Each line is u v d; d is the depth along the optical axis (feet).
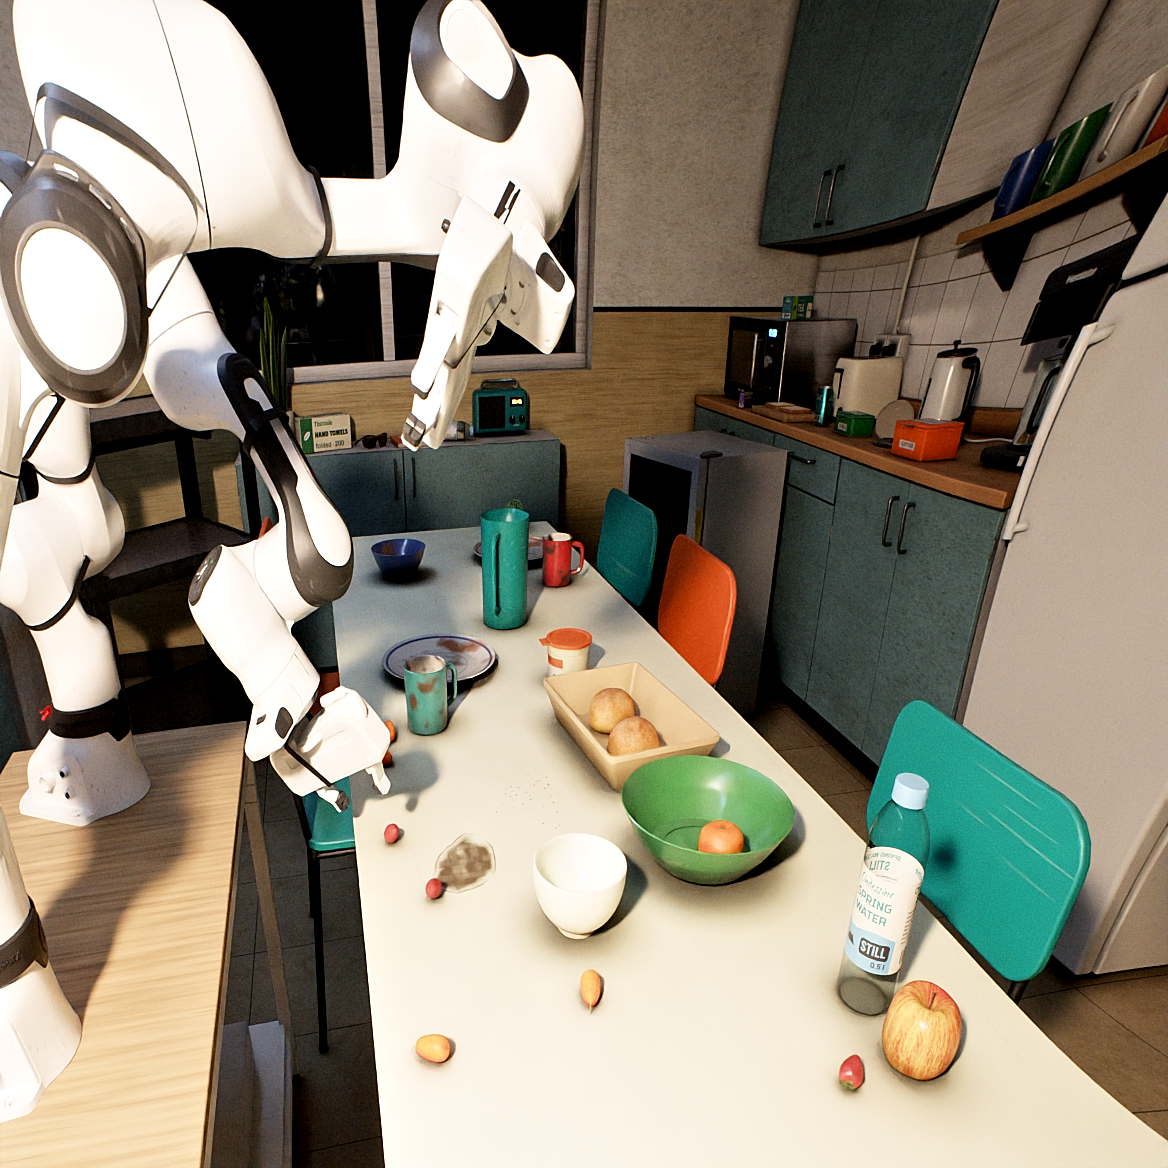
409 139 2.388
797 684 10.720
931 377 8.998
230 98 2.052
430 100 2.253
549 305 2.353
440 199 2.472
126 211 2.050
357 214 2.536
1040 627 6.776
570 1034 2.835
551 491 11.899
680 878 3.477
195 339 3.027
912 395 10.532
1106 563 6.260
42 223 1.869
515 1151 2.466
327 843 5.827
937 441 8.214
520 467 11.664
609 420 12.651
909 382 10.565
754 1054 2.745
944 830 3.852
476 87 2.221
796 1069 2.689
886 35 9.554
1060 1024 6.540
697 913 3.347
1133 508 6.114
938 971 3.035
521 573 5.894
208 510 12.020
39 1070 2.756
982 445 8.907
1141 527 6.072
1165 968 7.053
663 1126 2.525
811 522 10.001
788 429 10.228
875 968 2.768
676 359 12.443
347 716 3.313
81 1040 2.967
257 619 3.187
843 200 10.056
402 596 6.718
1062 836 3.234
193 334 3.025
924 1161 2.390
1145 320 6.143
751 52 11.016
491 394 11.672
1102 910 6.477
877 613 8.925
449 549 7.812
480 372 12.203
